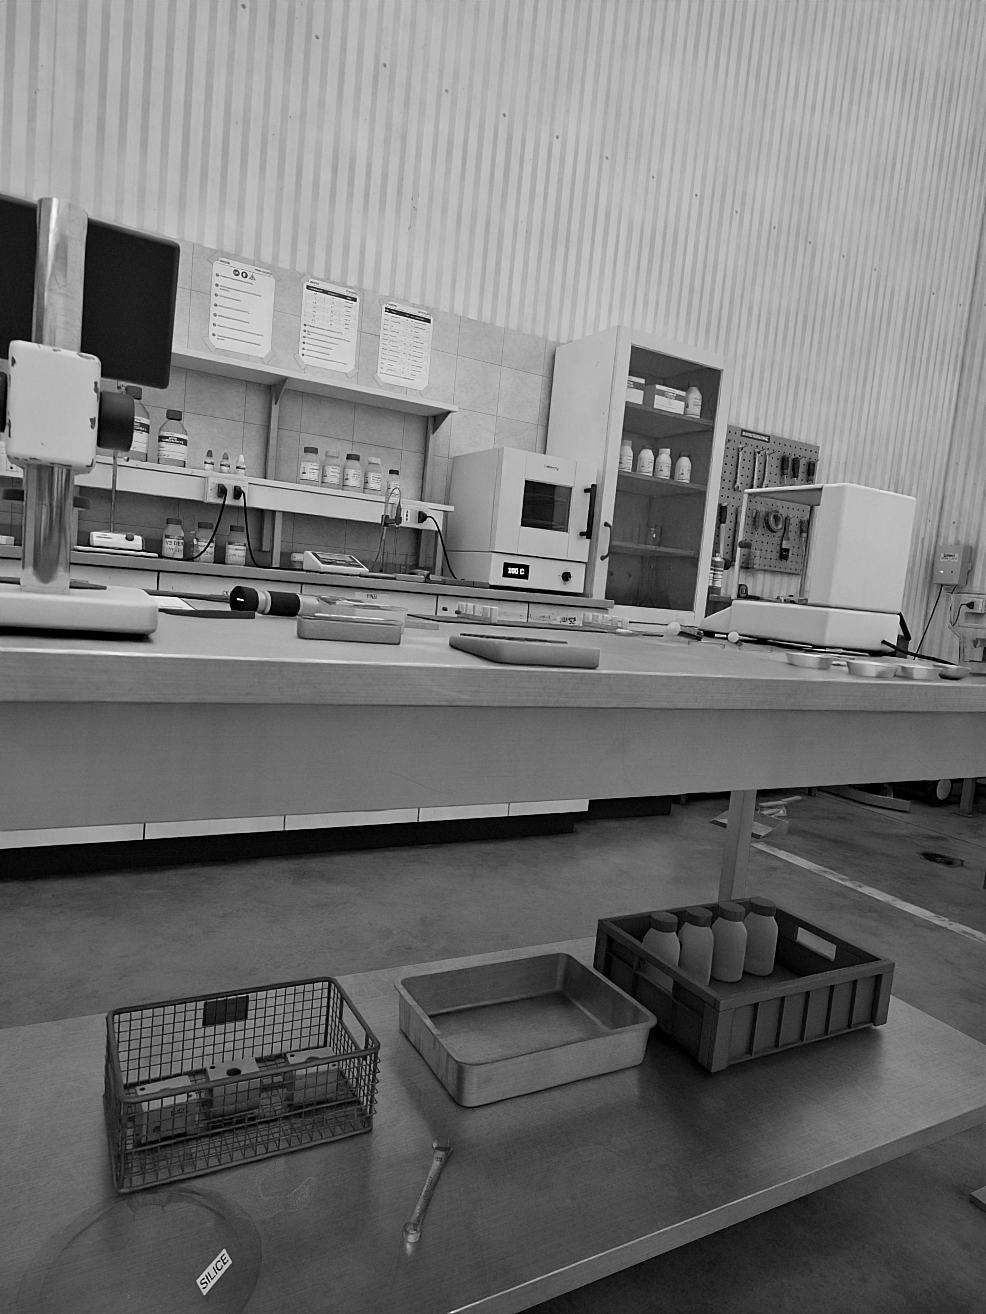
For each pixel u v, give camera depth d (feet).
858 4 13.212
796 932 5.099
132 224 8.698
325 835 8.765
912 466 15.292
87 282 2.254
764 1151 3.454
